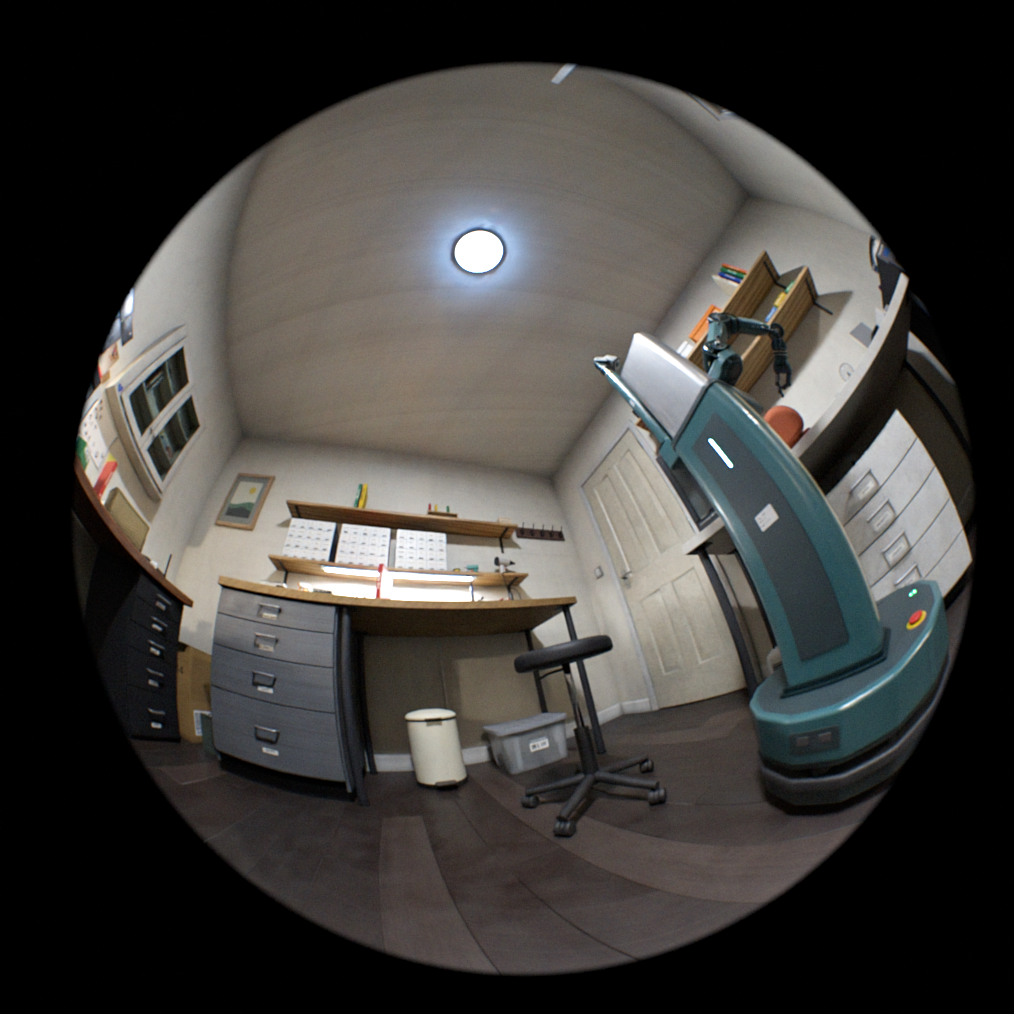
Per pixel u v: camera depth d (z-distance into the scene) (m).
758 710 0.280
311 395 1.513
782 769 0.150
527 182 0.662
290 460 1.646
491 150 0.417
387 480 2.013
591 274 1.266
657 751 0.707
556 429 2.418
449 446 2.333
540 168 0.568
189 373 0.449
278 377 1.260
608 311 1.516
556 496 2.830
